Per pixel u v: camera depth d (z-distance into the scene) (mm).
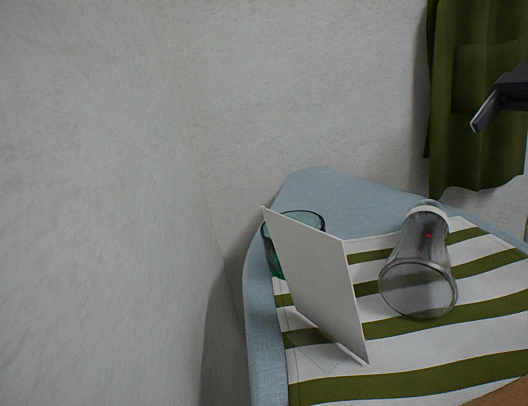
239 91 814
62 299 198
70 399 187
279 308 389
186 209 614
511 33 767
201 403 450
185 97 810
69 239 218
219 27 757
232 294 1046
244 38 769
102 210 274
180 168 635
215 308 704
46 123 219
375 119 866
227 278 1013
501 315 323
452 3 751
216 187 905
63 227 214
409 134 888
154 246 389
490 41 791
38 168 201
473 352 293
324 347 327
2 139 175
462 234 455
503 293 348
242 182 905
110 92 346
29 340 166
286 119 849
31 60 216
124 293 284
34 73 217
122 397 245
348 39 787
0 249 159
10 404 148
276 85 815
